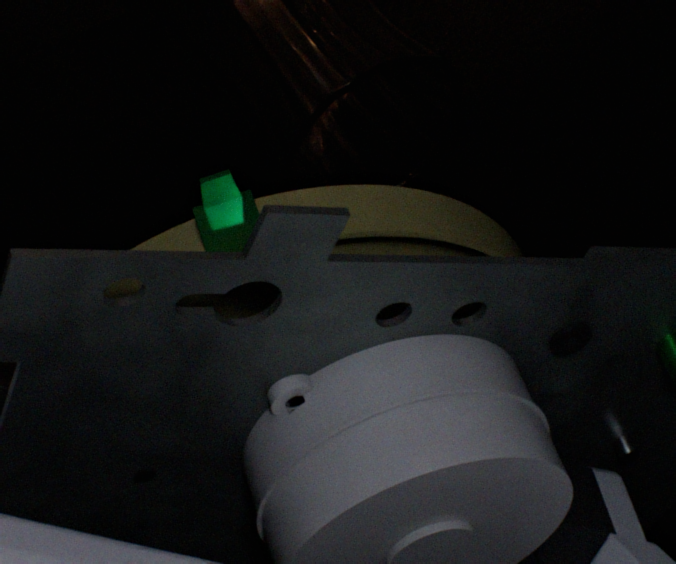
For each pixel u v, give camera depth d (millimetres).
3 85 2094
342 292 158
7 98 2120
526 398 172
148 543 190
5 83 2093
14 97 2127
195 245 174
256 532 197
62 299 143
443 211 186
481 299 168
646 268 175
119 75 2224
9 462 164
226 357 161
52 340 148
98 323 148
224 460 179
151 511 183
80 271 141
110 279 143
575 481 193
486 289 167
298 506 164
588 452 212
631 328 186
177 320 152
